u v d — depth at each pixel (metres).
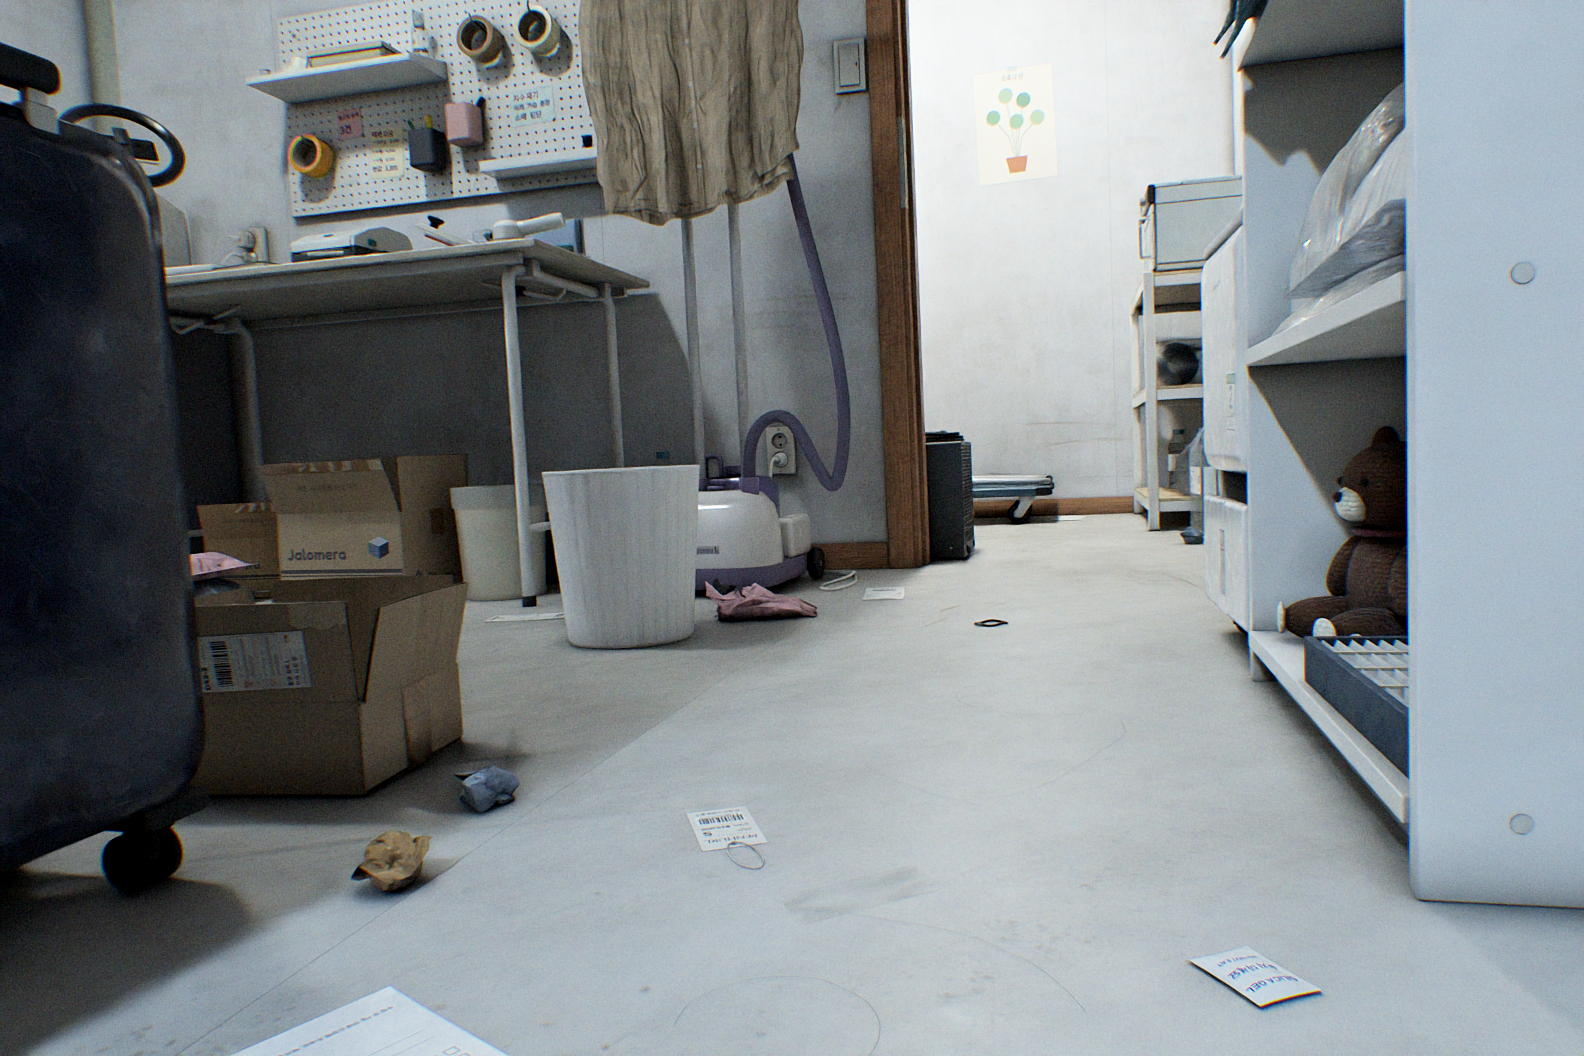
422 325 2.887
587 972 0.620
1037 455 4.198
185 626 0.774
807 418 2.650
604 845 0.824
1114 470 4.132
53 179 0.680
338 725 0.972
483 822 0.891
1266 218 1.218
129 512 0.728
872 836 0.816
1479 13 0.614
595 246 2.748
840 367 2.215
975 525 3.878
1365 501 1.091
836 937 0.650
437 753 1.114
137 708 0.729
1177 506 3.273
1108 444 4.129
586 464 2.804
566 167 2.692
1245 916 0.652
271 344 3.007
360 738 0.970
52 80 0.683
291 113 2.908
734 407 2.693
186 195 3.035
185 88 3.006
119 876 0.771
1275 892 0.684
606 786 0.973
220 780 0.993
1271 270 1.221
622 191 2.306
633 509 1.649
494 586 2.354
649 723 1.198
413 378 2.907
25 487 0.656
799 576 2.547
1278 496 1.239
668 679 1.432
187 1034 0.572
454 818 0.904
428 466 2.439
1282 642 1.180
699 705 1.273
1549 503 0.626
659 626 1.692
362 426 2.958
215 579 2.501
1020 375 4.188
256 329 2.955
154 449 0.749
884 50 2.520
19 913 0.746
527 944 0.660
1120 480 4.130
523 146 2.752
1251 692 1.209
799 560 2.394
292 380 3.000
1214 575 1.512
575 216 2.754
